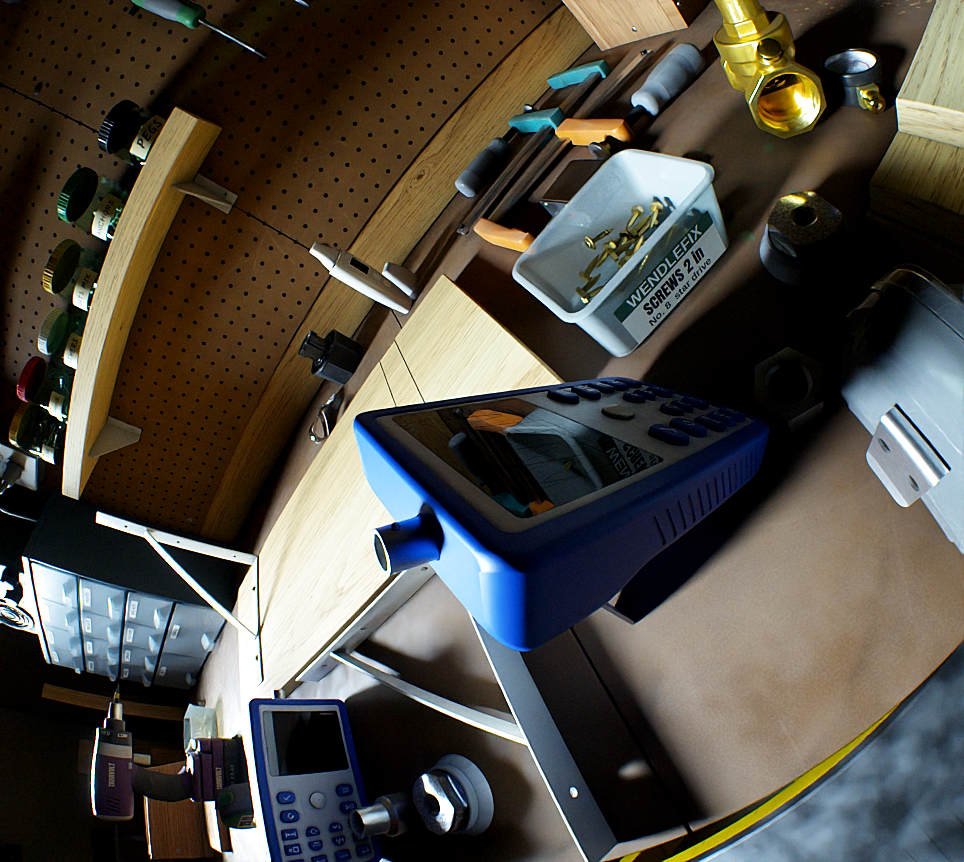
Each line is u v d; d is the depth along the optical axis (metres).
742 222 0.180
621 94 0.316
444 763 0.182
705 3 0.261
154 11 0.197
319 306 0.540
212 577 0.638
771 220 0.145
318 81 0.353
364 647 0.289
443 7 0.337
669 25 0.286
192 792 0.327
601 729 0.142
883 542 0.092
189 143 0.275
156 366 0.476
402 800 0.183
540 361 0.239
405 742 0.217
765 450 0.141
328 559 0.347
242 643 0.468
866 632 0.085
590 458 0.099
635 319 0.186
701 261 0.174
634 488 0.082
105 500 0.549
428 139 0.449
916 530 0.084
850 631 0.090
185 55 0.266
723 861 0.111
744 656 0.116
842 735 0.074
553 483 0.086
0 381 0.349
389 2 0.314
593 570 0.072
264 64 0.314
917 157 0.078
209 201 0.387
